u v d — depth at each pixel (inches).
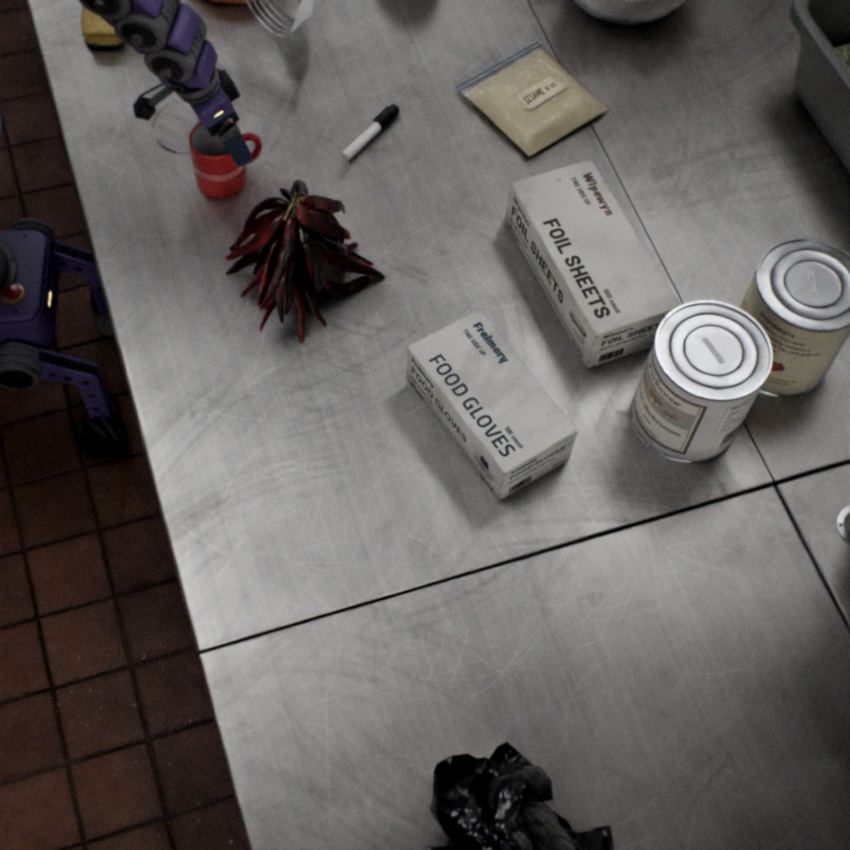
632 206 79.99
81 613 102.98
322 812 61.19
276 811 61.10
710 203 80.44
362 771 62.23
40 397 112.30
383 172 80.26
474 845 57.47
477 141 81.88
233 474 69.58
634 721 64.14
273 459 70.15
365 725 63.33
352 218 78.39
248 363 73.02
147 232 77.07
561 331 75.20
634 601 67.25
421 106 83.06
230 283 75.61
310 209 71.03
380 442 71.01
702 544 69.04
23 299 98.23
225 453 70.17
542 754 63.09
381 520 68.73
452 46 85.77
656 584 67.78
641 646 66.07
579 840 60.53
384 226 78.23
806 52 80.92
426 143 81.58
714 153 82.44
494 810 56.74
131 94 82.26
